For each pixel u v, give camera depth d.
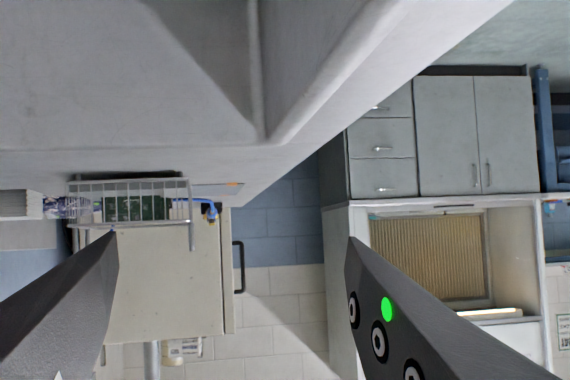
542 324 3.282
